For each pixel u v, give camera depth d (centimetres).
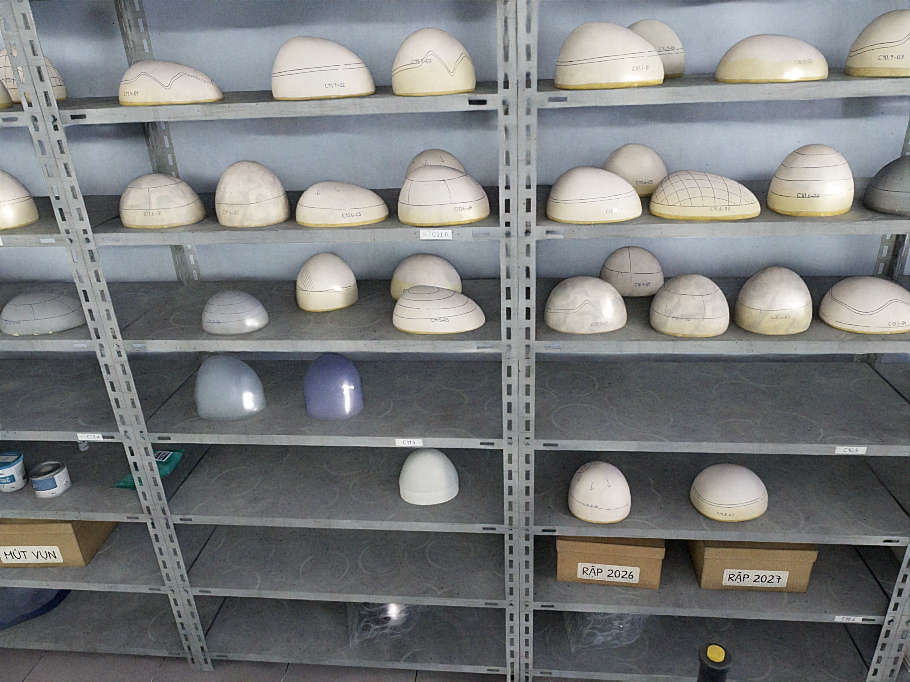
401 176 196.6
